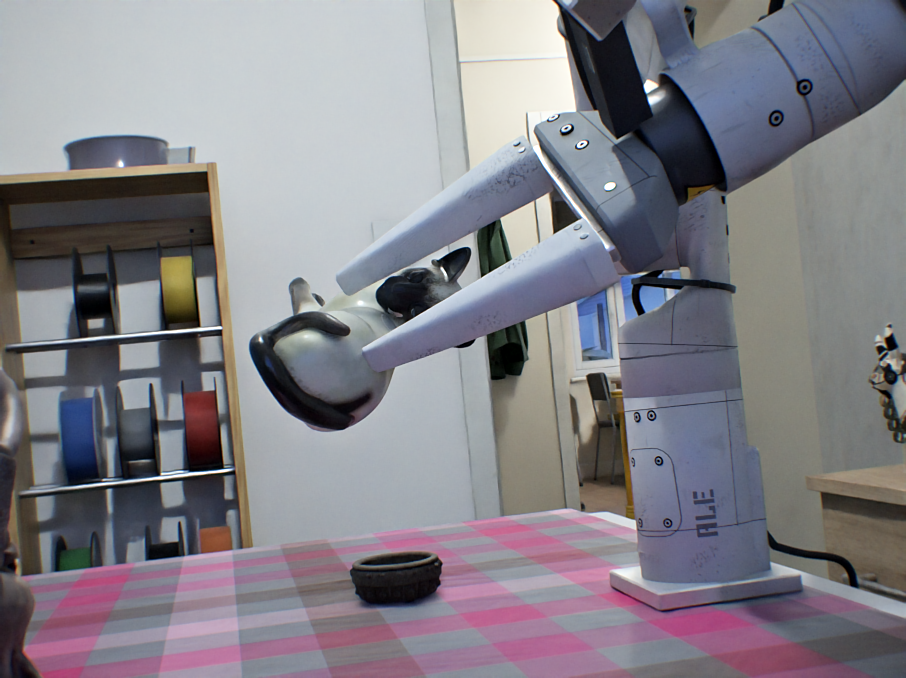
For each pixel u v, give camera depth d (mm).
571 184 634
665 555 896
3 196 2336
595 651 767
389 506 2584
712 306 885
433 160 2632
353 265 668
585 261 580
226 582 1193
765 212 3203
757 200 3242
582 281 587
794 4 617
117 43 2509
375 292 691
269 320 2549
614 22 537
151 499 2487
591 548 1181
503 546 1250
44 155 2472
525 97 5230
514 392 5169
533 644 803
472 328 599
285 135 2571
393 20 2627
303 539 2545
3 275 2294
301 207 2571
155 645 921
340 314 630
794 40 599
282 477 2542
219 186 2539
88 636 983
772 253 3185
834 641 734
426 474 2602
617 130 608
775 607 842
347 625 925
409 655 806
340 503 2563
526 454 5169
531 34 5246
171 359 2506
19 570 2189
